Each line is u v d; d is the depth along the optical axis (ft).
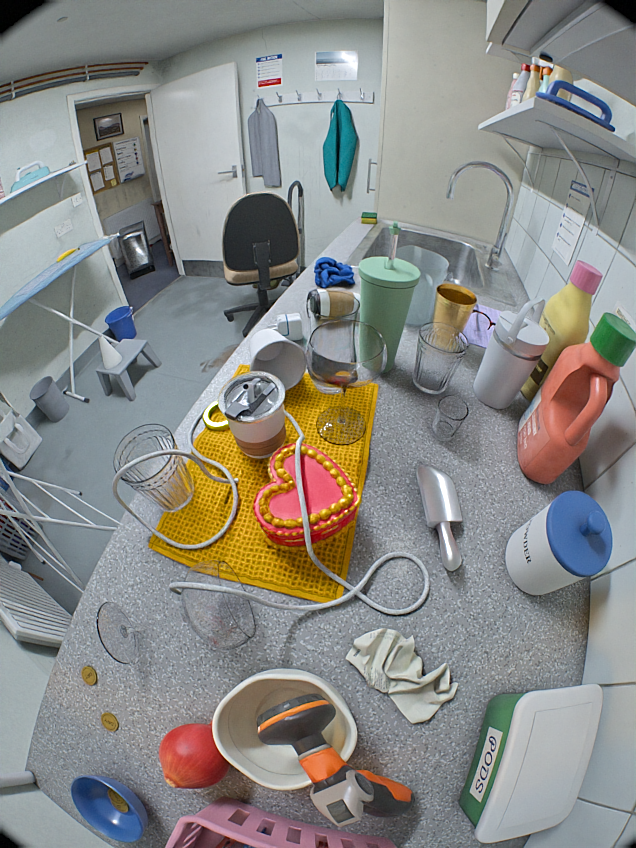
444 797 0.532
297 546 1.148
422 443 1.478
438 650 0.922
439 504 1.273
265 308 6.882
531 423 1.328
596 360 0.904
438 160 2.897
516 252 2.985
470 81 1.823
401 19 1.289
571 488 1.305
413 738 0.717
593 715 0.462
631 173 0.722
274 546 1.142
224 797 0.537
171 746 0.536
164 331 7.164
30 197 3.140
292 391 1.664
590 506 0.883
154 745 0.643
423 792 0.562
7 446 4.169
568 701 0.526
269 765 0.587
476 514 1.251
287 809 0.532
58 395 5.184
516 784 0.380
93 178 7.246
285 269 5.815
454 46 1.454
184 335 7.005
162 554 1.130
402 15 1.228
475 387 1.669
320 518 1.045
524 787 0.364
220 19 2.053
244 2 1.549
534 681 0.787
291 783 0.493
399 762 0.659
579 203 1.401
